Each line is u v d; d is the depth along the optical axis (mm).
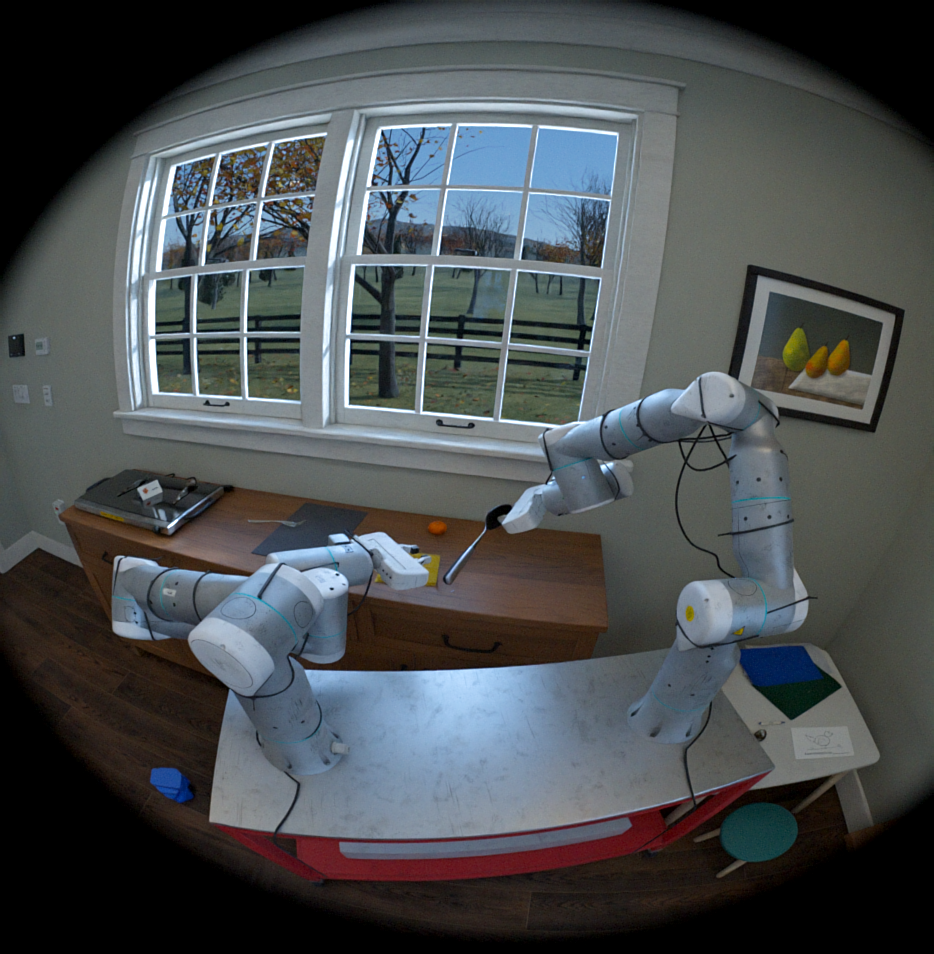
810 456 1396
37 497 1845
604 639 1795
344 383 1483
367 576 939
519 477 1494
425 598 1164
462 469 1498
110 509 1231
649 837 972
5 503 1749
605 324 1340
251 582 599
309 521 1443
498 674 986
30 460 1730
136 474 1486
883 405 1266
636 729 836
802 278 1134
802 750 1019
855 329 1187
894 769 980
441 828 583
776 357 1261
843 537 1516
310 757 648
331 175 1115
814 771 931
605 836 971
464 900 842
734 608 668
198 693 1488
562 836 918
